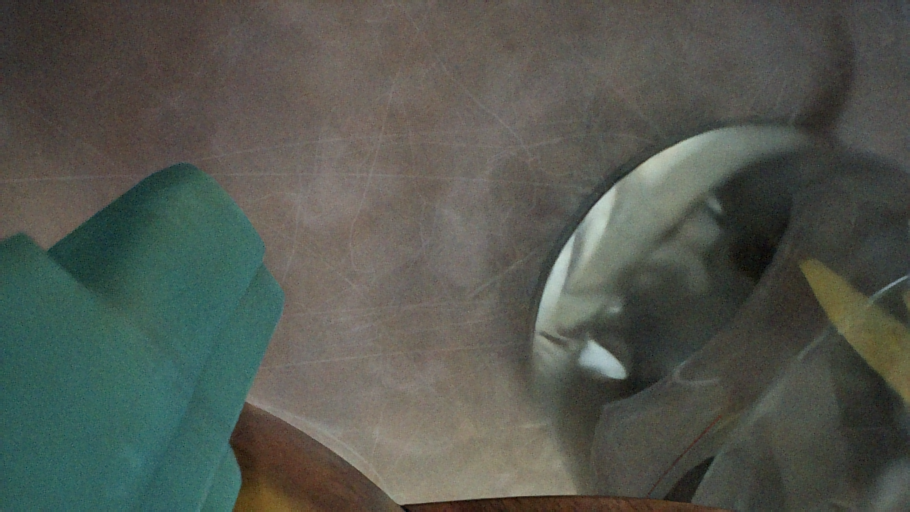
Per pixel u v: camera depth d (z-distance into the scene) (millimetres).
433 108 251
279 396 284
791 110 274
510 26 244
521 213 272
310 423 292
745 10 255
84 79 227
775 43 262
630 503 99
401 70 244
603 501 100
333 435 295
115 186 242
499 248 276
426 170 260
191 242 52
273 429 91
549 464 320
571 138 264
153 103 234
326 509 80
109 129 234
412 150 256
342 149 251
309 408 289
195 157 243
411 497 314
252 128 243
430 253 272
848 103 277
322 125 247
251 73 236
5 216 239
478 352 292
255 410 96
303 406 288
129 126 235
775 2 256
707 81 264
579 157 268
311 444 95
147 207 53
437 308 282
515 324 290
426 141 256
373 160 255
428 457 308
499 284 282
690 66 261
